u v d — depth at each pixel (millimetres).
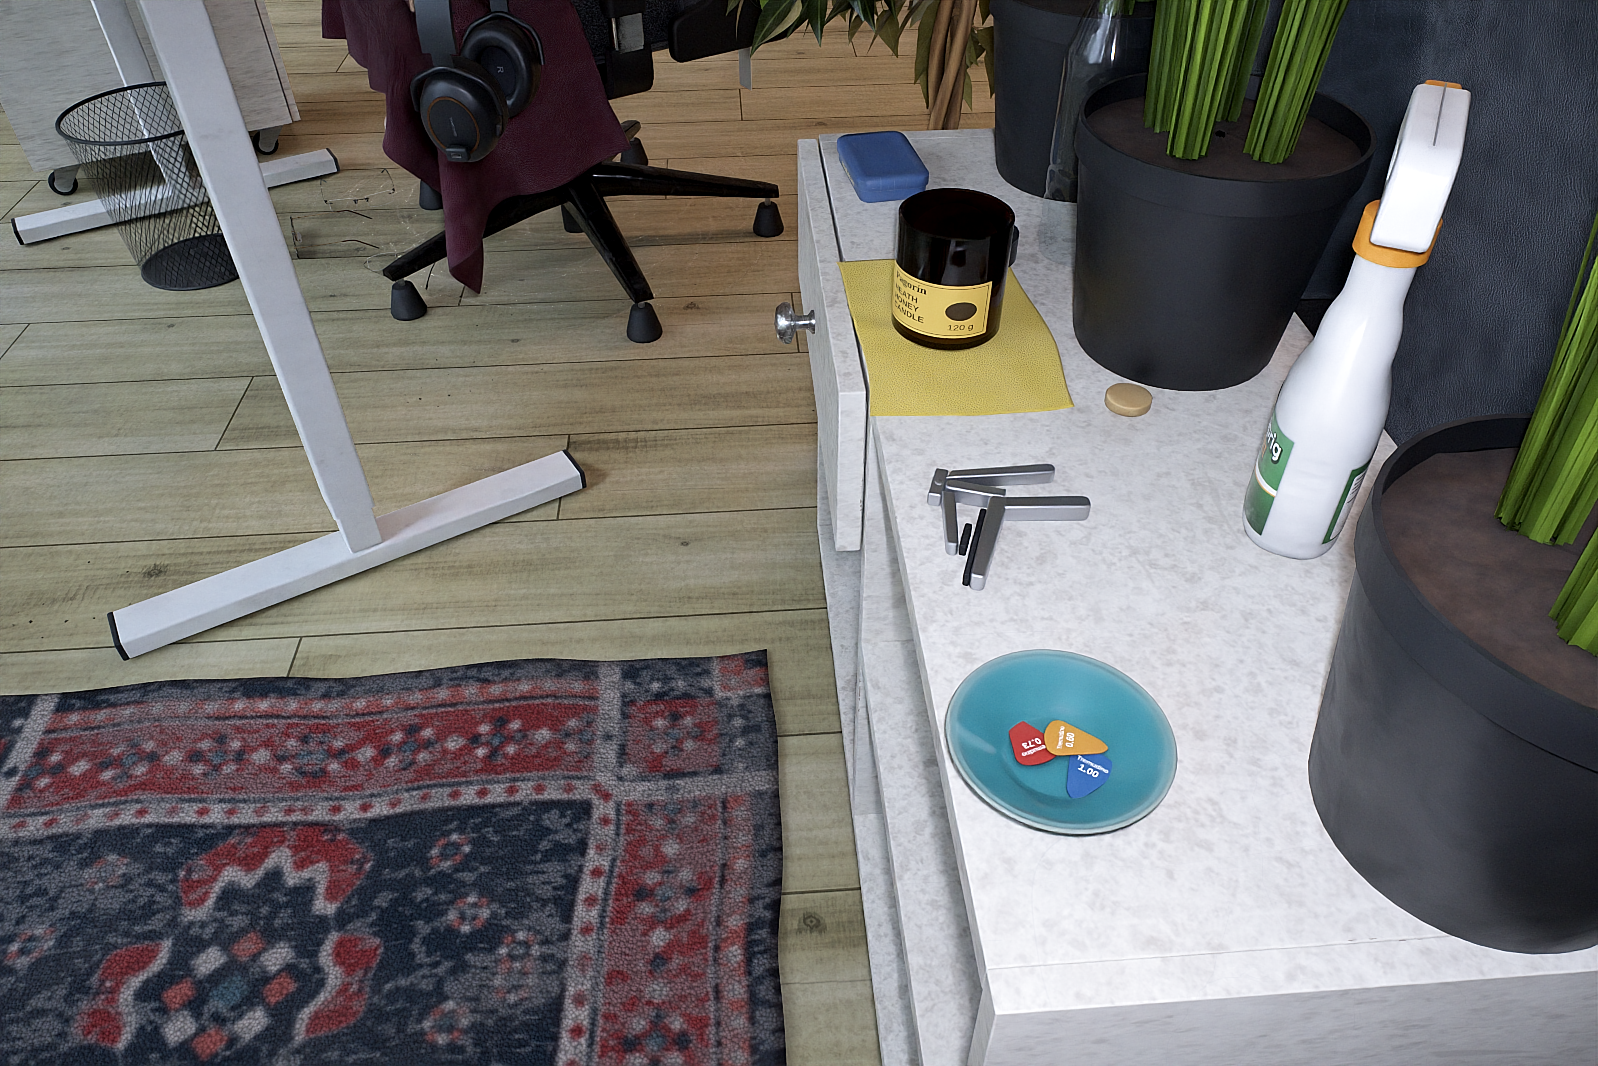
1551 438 386
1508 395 811
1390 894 450
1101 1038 441
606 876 1106
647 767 1203
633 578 1428
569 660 1316
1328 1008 438
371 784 1188
